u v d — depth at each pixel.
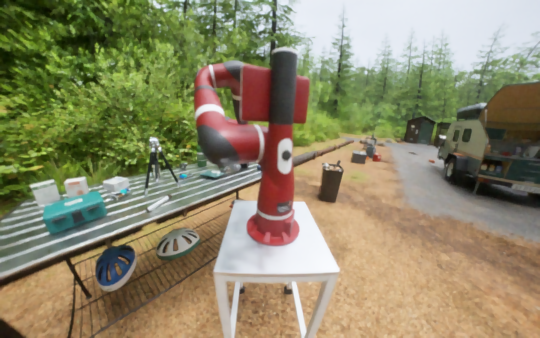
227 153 0.466
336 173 2.118
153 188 0.805
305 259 0.466
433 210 2.061
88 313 0.680
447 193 2.667
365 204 2.240
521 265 1.065
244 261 0.450
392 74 25.016
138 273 1.018
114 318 0.693
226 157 0.471
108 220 0.514
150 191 0.769
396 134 17.365
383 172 3.893
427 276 1.047
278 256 0.475
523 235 1.425
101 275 0.604
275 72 0.441
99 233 0.444
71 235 0.406
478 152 2.531
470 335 0.660
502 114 2.412
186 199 0.722
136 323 0.702
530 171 2.043
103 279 0.598
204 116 0.501
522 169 2.100
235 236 0.551
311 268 0.434
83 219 0.462
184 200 0.712
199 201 0.720
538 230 1.529
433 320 0.735
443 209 2.078
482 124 2.515
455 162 3.158
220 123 0.489
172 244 0.859
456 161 3.030
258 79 0.451
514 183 2.132
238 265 0.435
